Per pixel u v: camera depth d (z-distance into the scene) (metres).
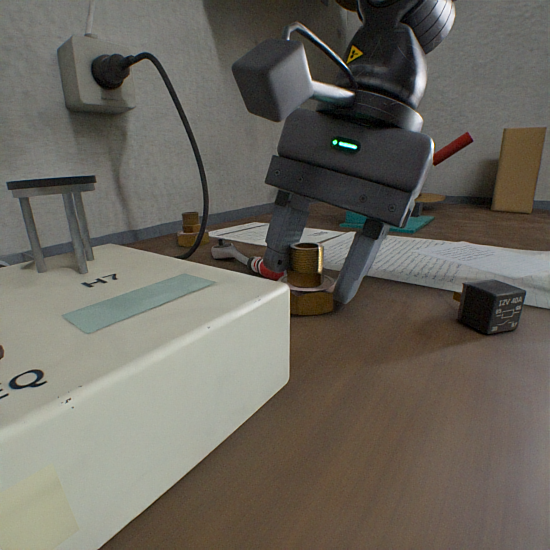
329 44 0.878
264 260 0.232
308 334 0.203
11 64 0.345
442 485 0.099
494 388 0.143
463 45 0.766
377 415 0.133
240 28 0.610
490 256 0.348
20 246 0.395
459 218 0.620
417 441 0.118
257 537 0.088
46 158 0.398
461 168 0.860
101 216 0.473
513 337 0.184
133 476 0.089
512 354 0.168
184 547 0.086
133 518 0.092
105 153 0.458
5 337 0.099
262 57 0.117
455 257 0.350
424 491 0.098
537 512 0.086
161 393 0.092
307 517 0.093
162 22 0.481
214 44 0.569
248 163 0.707
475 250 0.375
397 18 0.160
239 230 0.564
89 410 0.075
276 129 0.762
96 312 0.115
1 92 0.344
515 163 0.657
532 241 0.418
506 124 0.761
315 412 0.137
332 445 0.119
